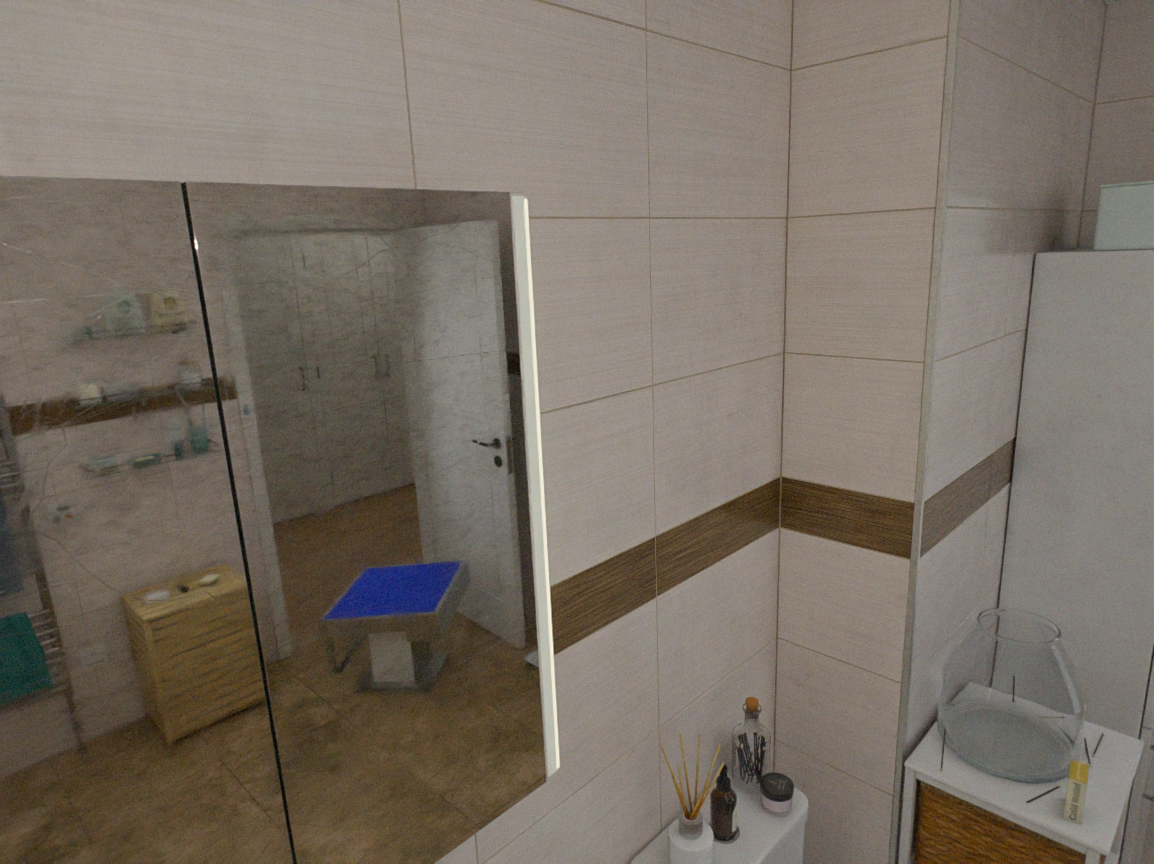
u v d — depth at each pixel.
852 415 1.338
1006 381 1.564
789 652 1.541
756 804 1.377
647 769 1.270
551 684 0.902
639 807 1.269
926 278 1.201
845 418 1.349
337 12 0.703
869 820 1.486
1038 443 1.645
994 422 1.540
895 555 1.334
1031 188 1.498
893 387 1.275
